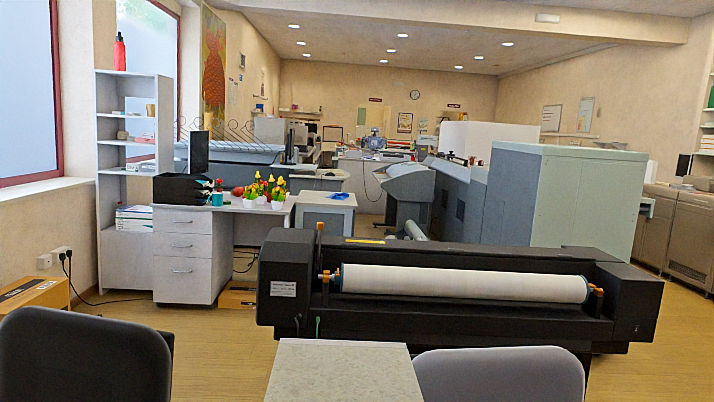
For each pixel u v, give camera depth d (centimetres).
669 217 474.8
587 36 624.8
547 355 93.4
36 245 270.5
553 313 167.2
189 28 553.2
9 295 228.7
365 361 56.7
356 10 597.2
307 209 323.5
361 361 56.6
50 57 312.5
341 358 57.0
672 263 468.0
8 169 278.7
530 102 1126.7
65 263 301.4
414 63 1236.0
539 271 175.3
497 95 1364.4
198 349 269.3
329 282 171.7
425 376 87.6
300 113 1348.5
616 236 276.6
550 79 1027.1
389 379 53.0
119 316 304.9
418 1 599.2
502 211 321.9
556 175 268.0
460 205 477.6
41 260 271.9
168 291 316.6
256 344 280.1
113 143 318.2
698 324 361.8
